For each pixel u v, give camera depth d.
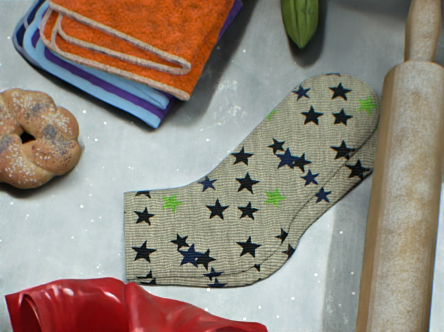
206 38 0.907
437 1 0.886
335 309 0.837
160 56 0.890
